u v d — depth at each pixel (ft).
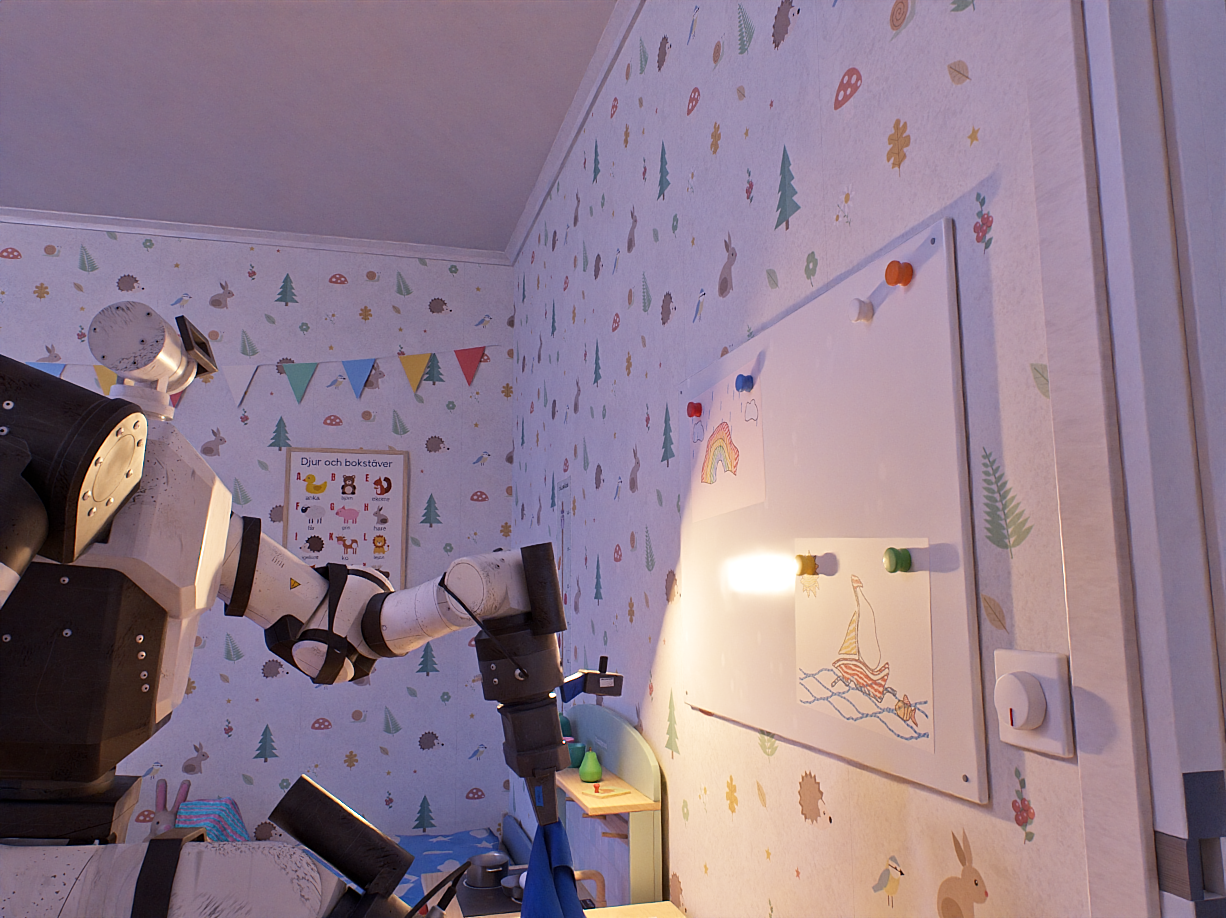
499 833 10.921
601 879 5.975
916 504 3.140
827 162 3.908
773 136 4.436
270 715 10.433
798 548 3.961
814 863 3.822
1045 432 2.618
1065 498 2.483
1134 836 2.231
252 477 10.739
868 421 3.452
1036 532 2.640
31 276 10.409
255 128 8.615
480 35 7.198
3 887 1.761
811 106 4.066
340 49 7.369
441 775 10.838
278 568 3.646
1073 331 2.474
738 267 4.798
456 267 11.756
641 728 6.131
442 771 10.847
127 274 10.685
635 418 6.493
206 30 7.105
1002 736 2.696
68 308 10.465
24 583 2.411
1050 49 2.593
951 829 2.967
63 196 10.059
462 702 11.019
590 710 7.043
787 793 4.075
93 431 2.076
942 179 3.125
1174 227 2.396
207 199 10.166
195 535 2.610
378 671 10.812
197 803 9.598
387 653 3.645
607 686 3.340
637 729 6.215
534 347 10.352
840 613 3.603
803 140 4.130
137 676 2.559
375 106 8.241
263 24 7.036
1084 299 2.440
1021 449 2.711
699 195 5.393
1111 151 2.415
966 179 3.000
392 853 2.024
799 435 3.988
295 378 11.005
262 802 10.286
